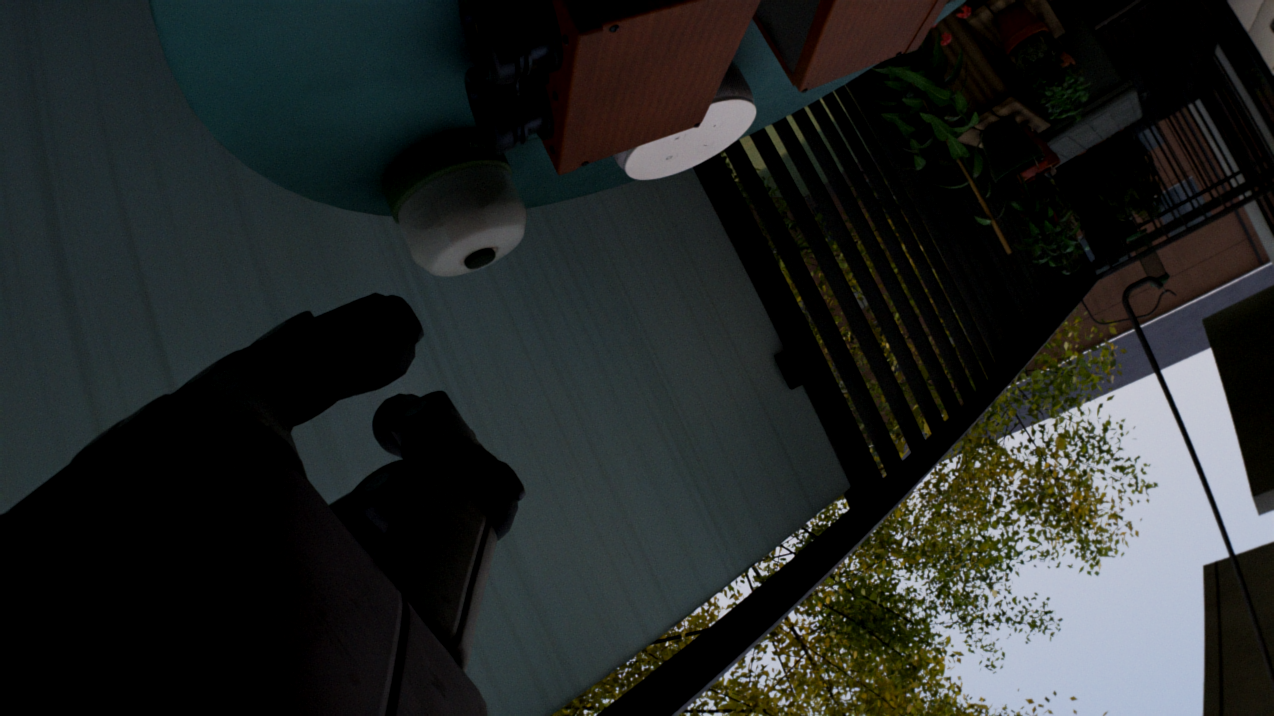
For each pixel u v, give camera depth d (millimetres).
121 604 58
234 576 64
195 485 69
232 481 71
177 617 59
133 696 53
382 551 118
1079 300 2460
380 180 430
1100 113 2294
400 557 114
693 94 356
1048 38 1872
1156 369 763
